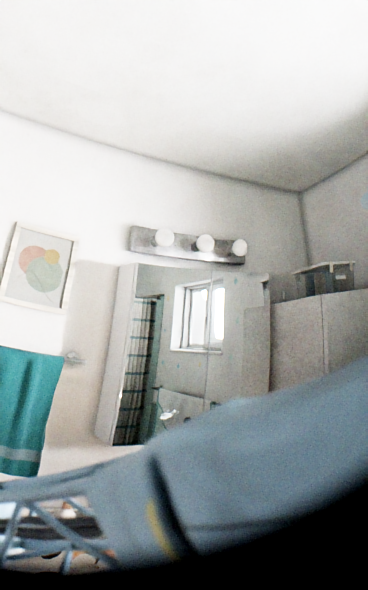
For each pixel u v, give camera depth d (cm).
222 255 119.3
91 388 74.7
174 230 125.5
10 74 121.6
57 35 104.4
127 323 85.0
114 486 5.7
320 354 66.3
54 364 72.5
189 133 129.4
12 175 122.2
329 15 79.9
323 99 103.3
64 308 92.1
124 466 6.5
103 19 97.0
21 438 52.9
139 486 5.2
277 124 117.2
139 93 116.9
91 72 113.4
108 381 74.5
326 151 126.1
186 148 137.5
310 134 118.8
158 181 140.0
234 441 5.1
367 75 91.3
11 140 132.0
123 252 113.6
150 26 95.7
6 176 121.1
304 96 104.0
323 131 116.2
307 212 146.5
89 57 108.7
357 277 96.8
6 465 45.5
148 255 115.1
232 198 144.6
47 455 54.4
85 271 104.7
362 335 69.2
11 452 48.9
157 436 8.1
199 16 90.1
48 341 83.7
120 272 106.2
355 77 93.1
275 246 131.2
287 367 74.2
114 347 83.2
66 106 129.3
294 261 127.2
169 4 89.3
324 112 108.1
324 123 112.6
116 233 118.3
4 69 120.3
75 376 76.8
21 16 101.5
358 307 78.1
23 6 98.6
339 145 121.6
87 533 5.0
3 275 94.5
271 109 111.7
